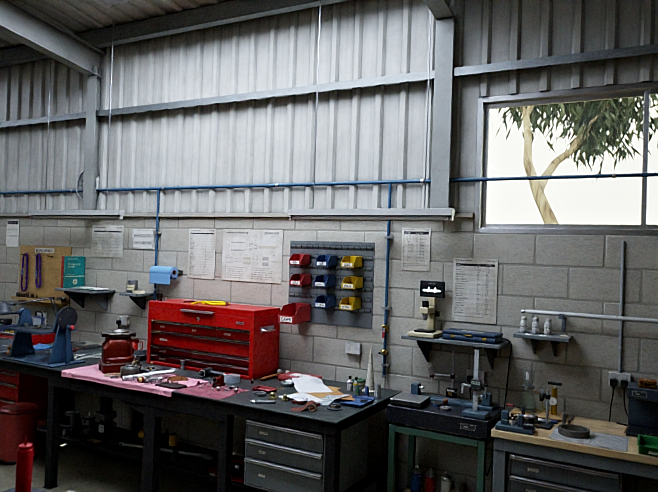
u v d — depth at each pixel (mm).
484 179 3984
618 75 3652
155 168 5463
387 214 4058
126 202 5628
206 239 5143
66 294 5686
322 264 4426
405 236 4275
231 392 3987
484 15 4030
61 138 6094
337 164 4564
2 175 6505
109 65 5779
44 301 5994
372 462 4358
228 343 4533
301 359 4667
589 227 3760
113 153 5729
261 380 4374
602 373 3648
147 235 5475
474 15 4088
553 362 3784
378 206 4376
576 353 3720
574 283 3736
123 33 5466
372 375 4150
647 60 3557
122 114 5683
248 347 4444
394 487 3808
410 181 4234
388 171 4361
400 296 4287
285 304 4750
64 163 6040
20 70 6421
